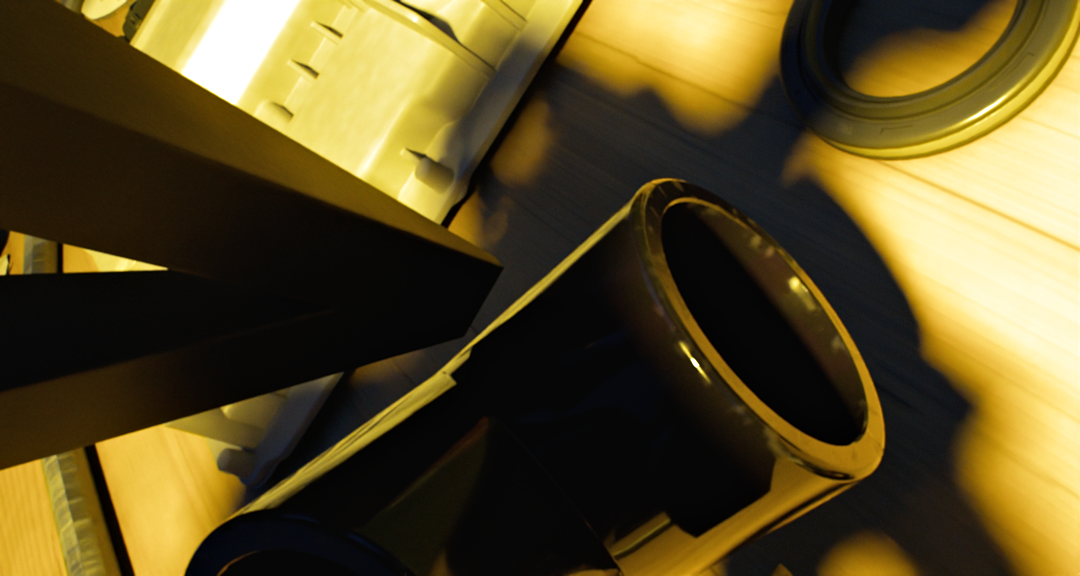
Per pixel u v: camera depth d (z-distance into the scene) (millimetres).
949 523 140
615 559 82
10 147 53
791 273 97
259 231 70
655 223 81
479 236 242
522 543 73
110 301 75
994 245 151
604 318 77
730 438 73
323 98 280
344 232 75
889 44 179
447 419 83
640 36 228
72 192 58
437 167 241
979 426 143
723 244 97
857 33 185
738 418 72
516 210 236
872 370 157
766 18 202
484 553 70
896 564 143
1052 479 133
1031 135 153
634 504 78
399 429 82
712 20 213
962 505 140
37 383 67
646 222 80
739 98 199
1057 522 130
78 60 59
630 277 76
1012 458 138
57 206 58
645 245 77
